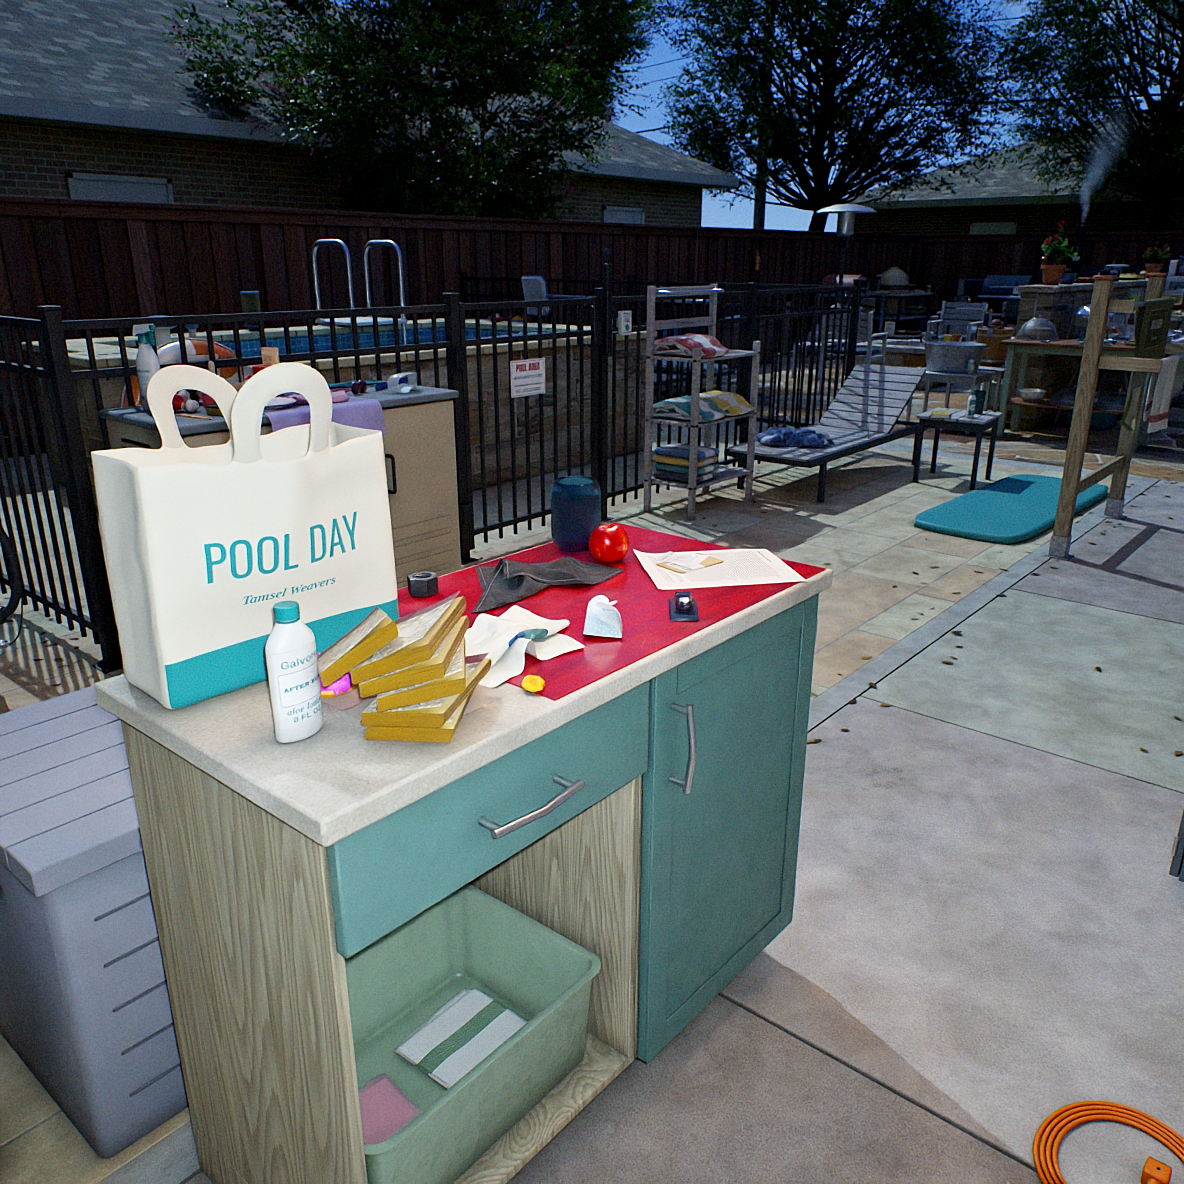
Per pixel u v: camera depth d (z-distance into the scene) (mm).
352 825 1049
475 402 6211
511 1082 1538
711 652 1586
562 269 11426
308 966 1171
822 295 7108
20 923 1607
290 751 1158
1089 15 19112
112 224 7541
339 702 1285
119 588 1279
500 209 11760
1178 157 19938
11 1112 1750
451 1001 1826
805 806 2728
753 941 1962
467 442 4740
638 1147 1686
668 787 1574
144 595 1239
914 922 2255
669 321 5622
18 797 1633
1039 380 8507
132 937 1598
